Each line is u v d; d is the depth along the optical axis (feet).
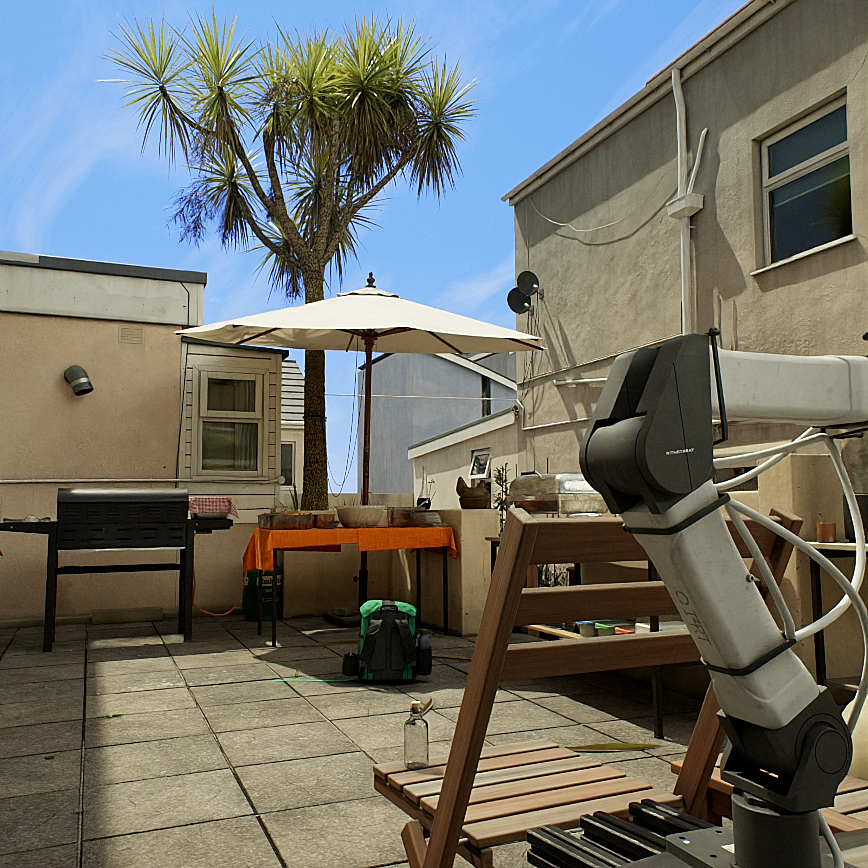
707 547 2.094
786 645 2.118
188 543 18.402
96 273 22.373
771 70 27.710
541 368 41.137
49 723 11.426
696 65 30.824
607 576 14.858
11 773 9.299
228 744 10.253
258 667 15.167
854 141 24.610
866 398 2.301
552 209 40.627
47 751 10.105
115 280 22.557
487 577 18.933
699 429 2.036
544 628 13.012
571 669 3.361
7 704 12.597
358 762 9.477
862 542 2.401
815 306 25.672
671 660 3.597
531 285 40.825
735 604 2.114
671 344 2.079
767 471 11.420
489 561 18.986
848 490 2.470
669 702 12.308
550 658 3.288
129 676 14.506
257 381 23.844
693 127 31.204
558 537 3.069
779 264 26.872
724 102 29.714
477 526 18.942
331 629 19.813
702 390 2.050
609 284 35.899
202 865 6.823
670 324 32.004
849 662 11.084
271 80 25.018
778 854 2.090
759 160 28.499
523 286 40.652
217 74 24.989
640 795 3.955
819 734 2.100
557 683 13.616
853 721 2.170
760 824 2.114
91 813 8.027
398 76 27.290
